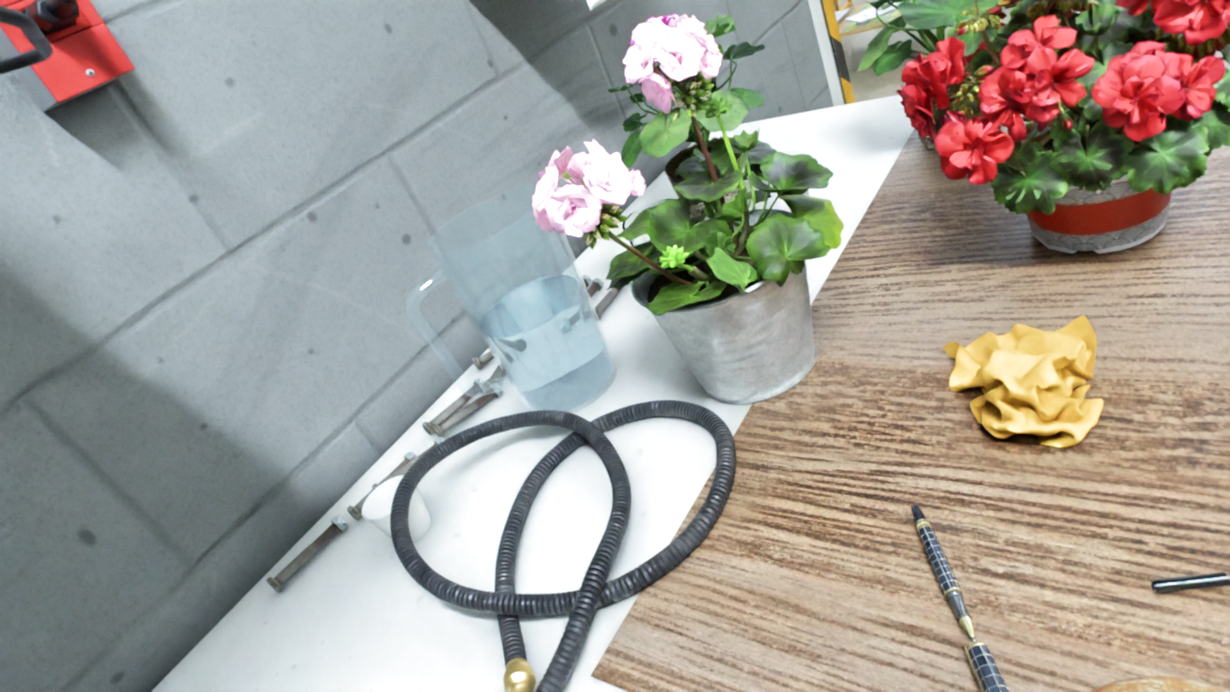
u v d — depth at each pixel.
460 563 0.571
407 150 0.786
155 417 0.601
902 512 0.448
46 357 0.541
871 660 0.380
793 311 0.550
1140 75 0.448
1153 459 0.409
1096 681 0.330
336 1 0.716
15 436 0.527
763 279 0.546
